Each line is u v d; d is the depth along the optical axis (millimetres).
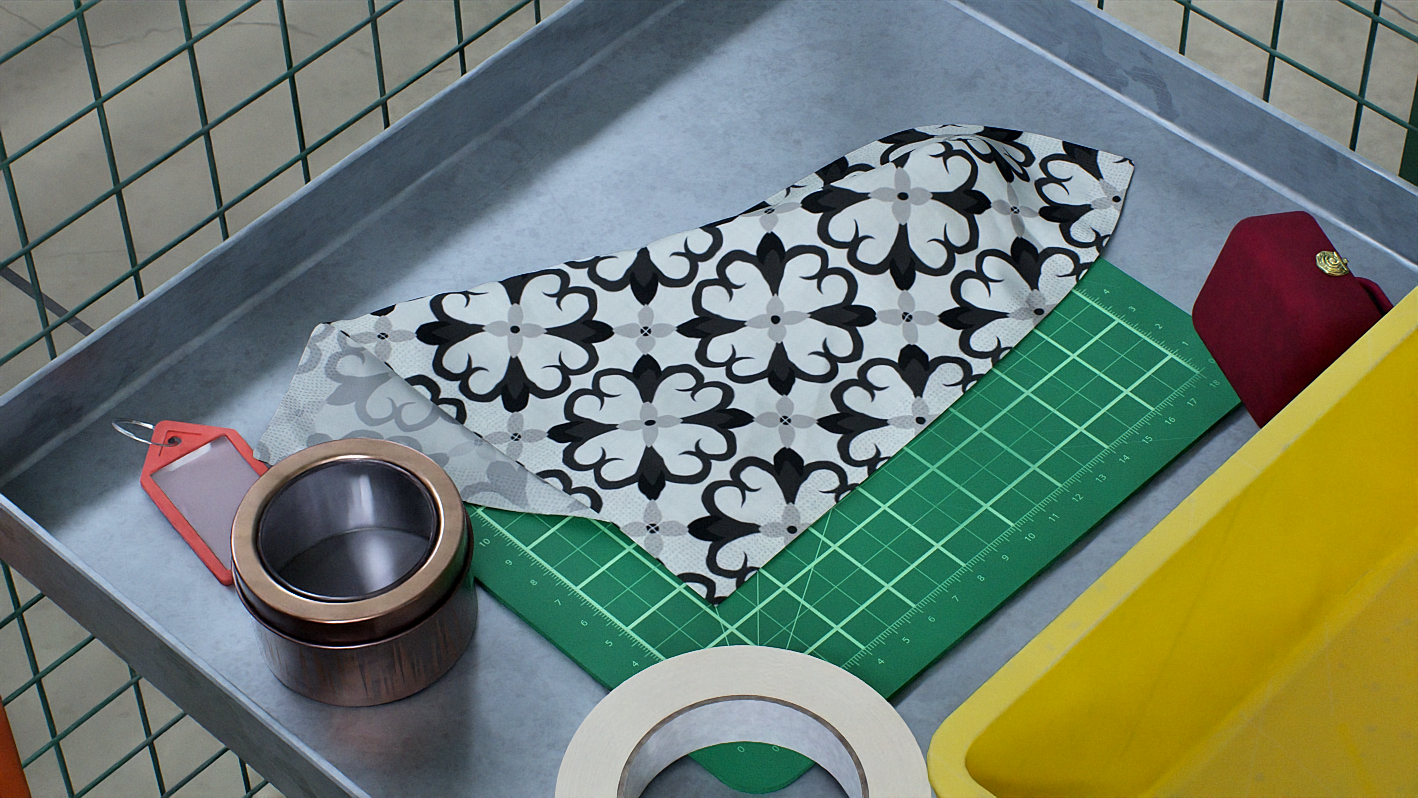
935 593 1103
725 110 1274
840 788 1053
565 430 1152
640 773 1042
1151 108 1266
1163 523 970
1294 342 1087
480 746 1067
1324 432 1007
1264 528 1008
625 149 1260
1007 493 1133
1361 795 1042
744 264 1193
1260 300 1102
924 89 1280
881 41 1300
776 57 1295
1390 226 1206
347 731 1073
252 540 1065
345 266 1220
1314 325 1080
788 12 1313
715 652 1057
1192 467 1143
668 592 1106
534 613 1101
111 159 1367
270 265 1206
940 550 1116
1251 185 1239
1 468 1148
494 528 1127
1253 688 1066
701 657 1056
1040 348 1180
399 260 1222
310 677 1070
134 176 1379
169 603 1111
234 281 1194
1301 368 1088
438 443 1155
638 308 1190
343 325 1184
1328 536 1053
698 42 1302
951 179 1201
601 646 1091
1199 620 1004
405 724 1074
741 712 1050
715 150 1259
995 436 1151
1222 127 1243
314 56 1428
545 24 1260
